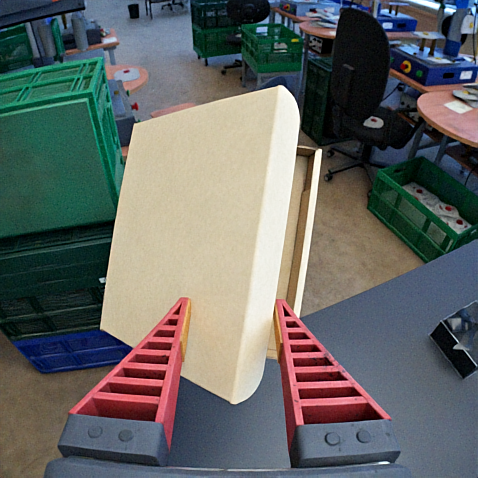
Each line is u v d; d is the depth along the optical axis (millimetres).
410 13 4229
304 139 2761
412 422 439
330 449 97
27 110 745
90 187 930
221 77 3757
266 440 434
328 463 97
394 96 3451
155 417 117
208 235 174
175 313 163
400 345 528
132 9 6276
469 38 3806
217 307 163
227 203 169
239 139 170
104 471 83
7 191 870
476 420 429
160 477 83
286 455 419
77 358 1362
